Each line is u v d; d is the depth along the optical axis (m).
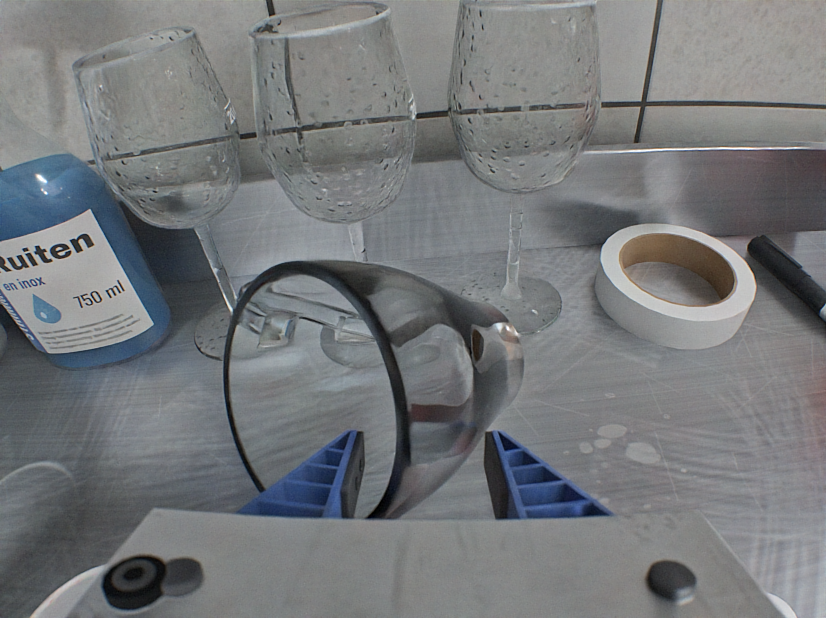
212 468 0.256
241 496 0.243
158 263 0.366
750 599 0.051
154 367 0.315
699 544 0.062
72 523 0.234
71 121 0.313
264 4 0.275
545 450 0.250
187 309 0.356
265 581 0.058
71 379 0.312
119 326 0.299
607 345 0.298
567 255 0.366
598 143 0.348
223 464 0.257
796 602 0.178
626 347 0.296
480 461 0.248
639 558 0.060
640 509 0.221
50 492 0.248
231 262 0.369
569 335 0.307
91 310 0.284
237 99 0.315
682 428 0.250
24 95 0.295
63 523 0.233
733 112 0.330
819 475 0.219
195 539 0.065
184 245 0.356
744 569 0.056
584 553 0.062
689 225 0.363
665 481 0.230
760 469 0.227
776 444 0.236
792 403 0.253
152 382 0.305
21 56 0.276
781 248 0.355
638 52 0.302
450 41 0.297
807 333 0.289
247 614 0.052
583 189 0.339
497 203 0.345
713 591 0.053
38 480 0.254
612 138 0.345
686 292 0.327
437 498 0.236
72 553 0.221
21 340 0.346
